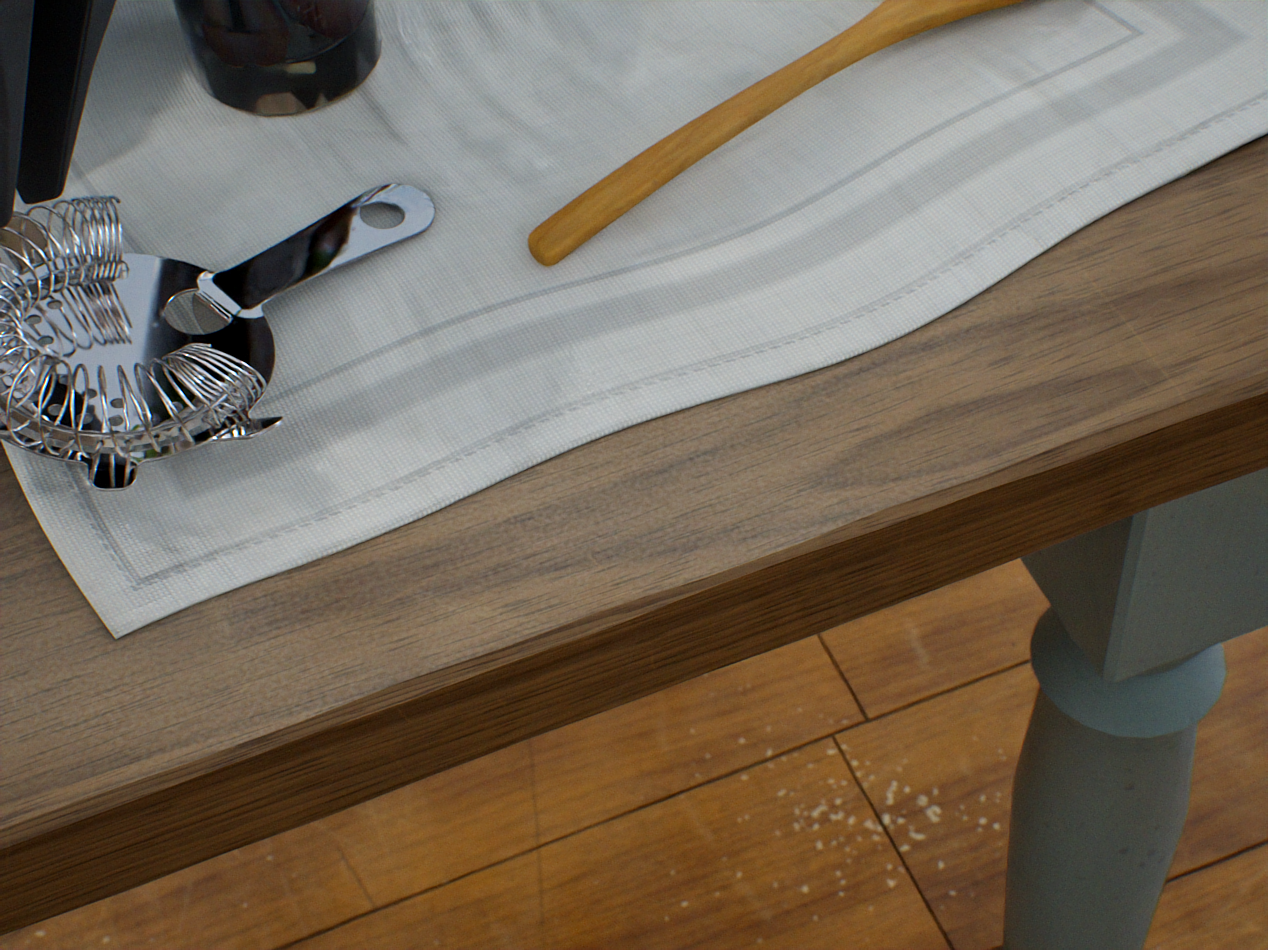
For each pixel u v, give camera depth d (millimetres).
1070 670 821
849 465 548
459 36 667
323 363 581
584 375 571
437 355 580
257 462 559
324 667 517
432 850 1401
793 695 1462
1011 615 1494
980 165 615
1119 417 553
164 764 502
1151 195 604
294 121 645
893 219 603
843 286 587
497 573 532
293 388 575
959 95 635
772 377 567
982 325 576
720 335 578
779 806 1407
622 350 577
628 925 1358
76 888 516
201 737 506
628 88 646
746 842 1391
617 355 576
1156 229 596
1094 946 951
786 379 568
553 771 1434
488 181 624
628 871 1382
